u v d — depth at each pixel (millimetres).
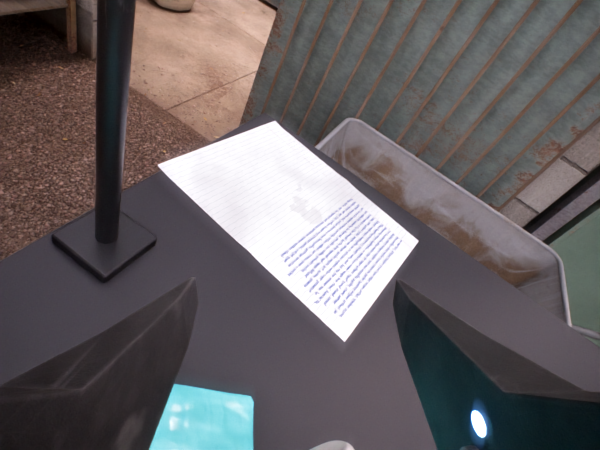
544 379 73
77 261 308
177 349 108
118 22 189
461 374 83
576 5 957
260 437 280
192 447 236
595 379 475
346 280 416
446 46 1131
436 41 1142
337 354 352
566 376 457
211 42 2502
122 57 204
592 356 503
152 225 364
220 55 2433
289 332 347
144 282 323
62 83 1686
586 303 1404
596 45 977
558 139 1132
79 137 1522
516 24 1034
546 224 1319
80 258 303
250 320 339
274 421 291
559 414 57
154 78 1985
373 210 521
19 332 262
